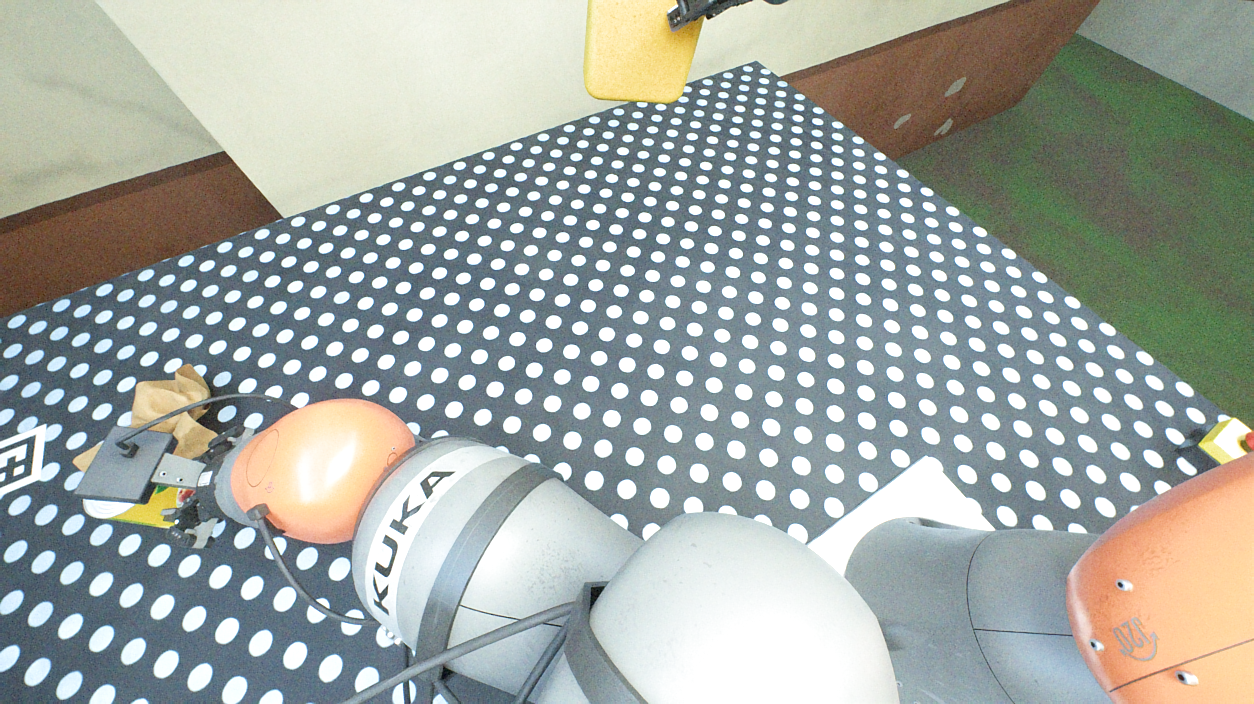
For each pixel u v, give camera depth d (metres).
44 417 0.651
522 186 0.924
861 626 0.152
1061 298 0.796
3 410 0.655
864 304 0.781
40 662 0.499
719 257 0.832
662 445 0.646
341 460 0.348
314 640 0.518
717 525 0.183
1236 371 1.759
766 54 1.356
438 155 1.069
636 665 0.140
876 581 0.501
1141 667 0.214
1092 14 3.095
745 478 0.623
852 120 1.887
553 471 0.317
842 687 0.133
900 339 0.745
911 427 0.665
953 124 2.442
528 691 0.192
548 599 0.252
